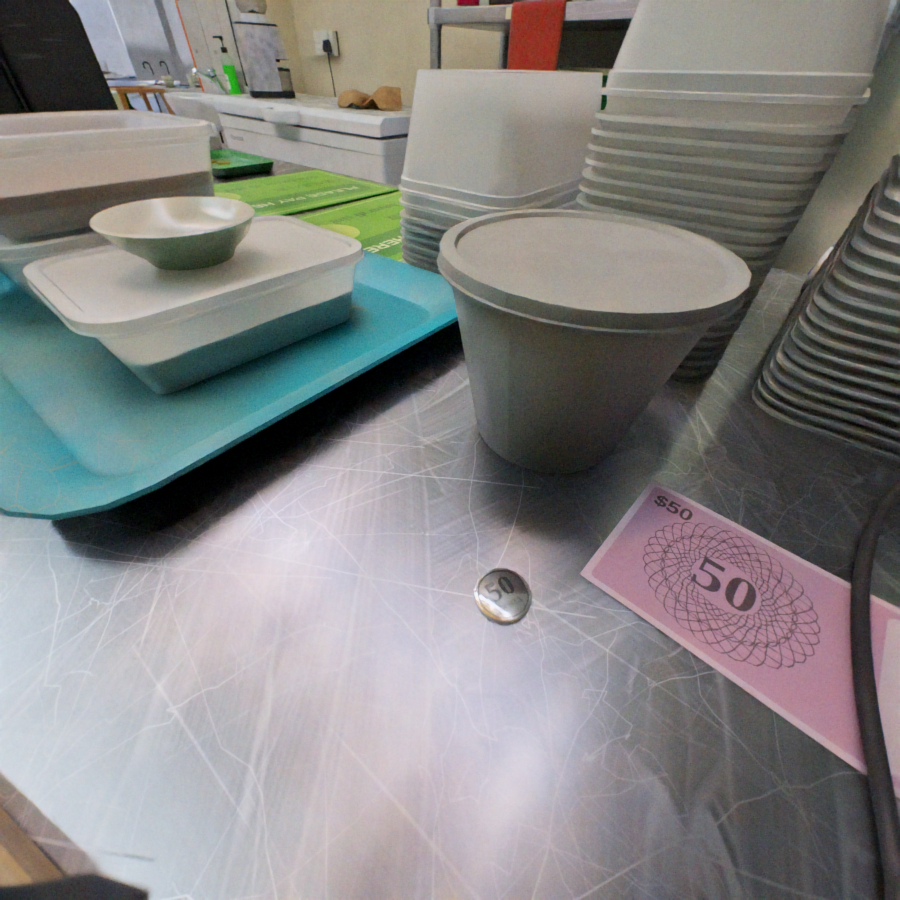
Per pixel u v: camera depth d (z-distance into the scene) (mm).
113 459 202
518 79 261
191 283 236
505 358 164
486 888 105
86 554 172
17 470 175
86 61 384
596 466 217
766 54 183
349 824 113
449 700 136
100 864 107
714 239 226
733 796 120
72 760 122
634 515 193
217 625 152
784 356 245
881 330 206
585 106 327
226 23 2237
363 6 1919
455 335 317
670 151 219
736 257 167
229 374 259
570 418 175
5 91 356
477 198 299
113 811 114
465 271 149
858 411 228
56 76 374
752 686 141
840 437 236
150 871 106
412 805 116
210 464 211
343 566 171
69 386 245
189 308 214
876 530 184
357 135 1623
